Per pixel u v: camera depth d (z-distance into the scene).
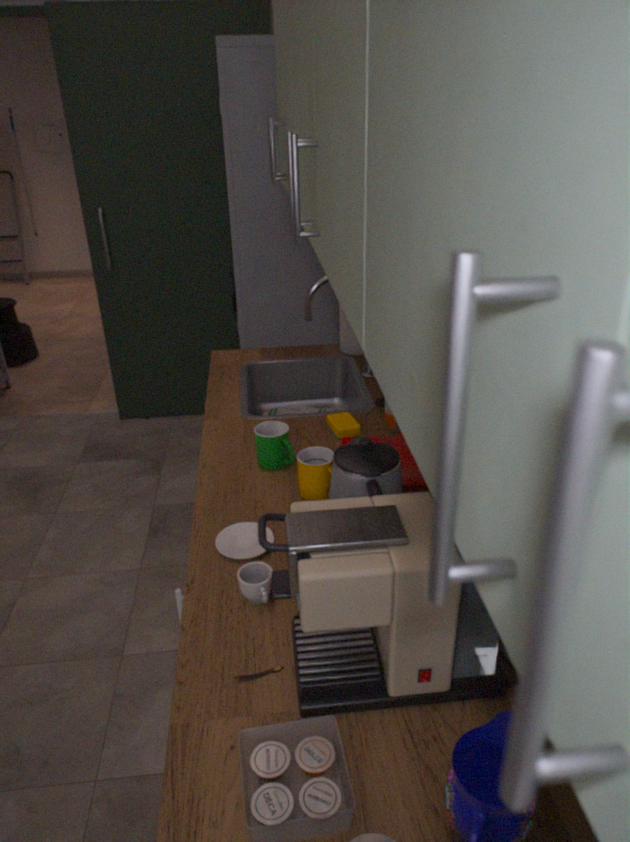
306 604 0.803
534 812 0.706
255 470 1.511
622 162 0.183
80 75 2.967
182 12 2.898
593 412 0.139
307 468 1.351
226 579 1.172
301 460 1.406
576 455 0.145
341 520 0.867
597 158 0.196
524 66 0.242
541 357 0.244
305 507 0.916
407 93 0.413
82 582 2.512
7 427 3.725
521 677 0.183
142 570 2.568
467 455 0.341
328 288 2.238
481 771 0.787
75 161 3.127
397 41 0.430
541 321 0.242
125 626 2.297
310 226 1.128
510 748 0.196
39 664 2.150
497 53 0.266
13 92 6.072
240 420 1.746
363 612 0.819
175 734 0.889
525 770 0.194
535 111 0.235
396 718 0.903
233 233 2.121
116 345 3.566
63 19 2.863
